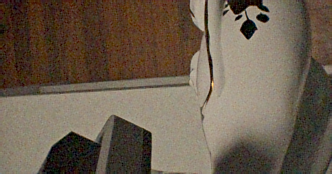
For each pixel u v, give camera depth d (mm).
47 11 1058
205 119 103
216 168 94
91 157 57
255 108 95
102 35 972
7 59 1156
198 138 240
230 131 96
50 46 1063
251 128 94
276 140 94
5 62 1162
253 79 97
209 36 107
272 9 110
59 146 55
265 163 91
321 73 143
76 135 59
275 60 99
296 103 101
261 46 101
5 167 334
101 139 63
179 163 248
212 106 101
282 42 103
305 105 122
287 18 110
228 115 97
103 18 966
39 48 1084
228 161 92
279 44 102
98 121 277
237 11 112
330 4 708
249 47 101
